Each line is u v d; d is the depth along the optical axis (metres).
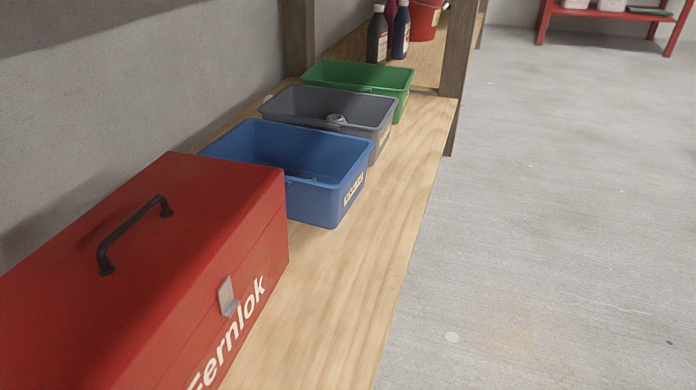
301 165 1.033
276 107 1.154
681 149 1.697
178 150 1.148
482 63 2.572
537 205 1.350
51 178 0.813
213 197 0.606
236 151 0.991
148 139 1.034
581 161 1.595
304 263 0.780
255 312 0.659
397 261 0.791
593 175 1.513
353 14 2.351
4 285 0.461
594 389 0.837
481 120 1.881
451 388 0.828
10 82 0.712
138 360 0.397
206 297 0.501
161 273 0.481
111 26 0.876
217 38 1.220
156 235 0.535
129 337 0.410
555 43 2.996
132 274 0.479
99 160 0.909
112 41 0.885
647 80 2.381
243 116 1.305
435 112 1.372
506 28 3.336
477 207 1.332
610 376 0.861
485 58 2.659
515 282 1.068
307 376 0.594
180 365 0.470
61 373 0.378
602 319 0.980
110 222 0.554
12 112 0.724
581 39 3.103
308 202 0.835
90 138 0.878
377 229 0.867
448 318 0.969
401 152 1.142
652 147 1.705
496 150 1.650
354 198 0.933
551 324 0.964
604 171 1.538
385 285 0.740
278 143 1.028
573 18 3.276
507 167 1.544
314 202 0.829
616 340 0.934
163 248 0.515
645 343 0.930
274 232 0.683
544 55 2.744
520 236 1.219
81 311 0.435
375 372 0.603
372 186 1.000
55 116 0.797
